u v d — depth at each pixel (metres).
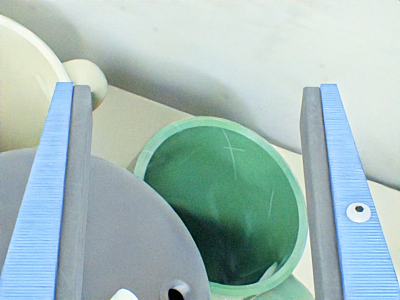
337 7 0.559
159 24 0.587
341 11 0.561
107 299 0.390
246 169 0.539
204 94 0.636
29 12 0.591
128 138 0.606
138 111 0.616
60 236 0.122
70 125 0.133
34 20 0.597
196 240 0.589
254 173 0.538
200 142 0.530
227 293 0.485
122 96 0.615
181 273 0.407
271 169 0.529
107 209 0.404
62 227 0.123
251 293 0.490
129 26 0.591
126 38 0.600
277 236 0.532
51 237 0.121
